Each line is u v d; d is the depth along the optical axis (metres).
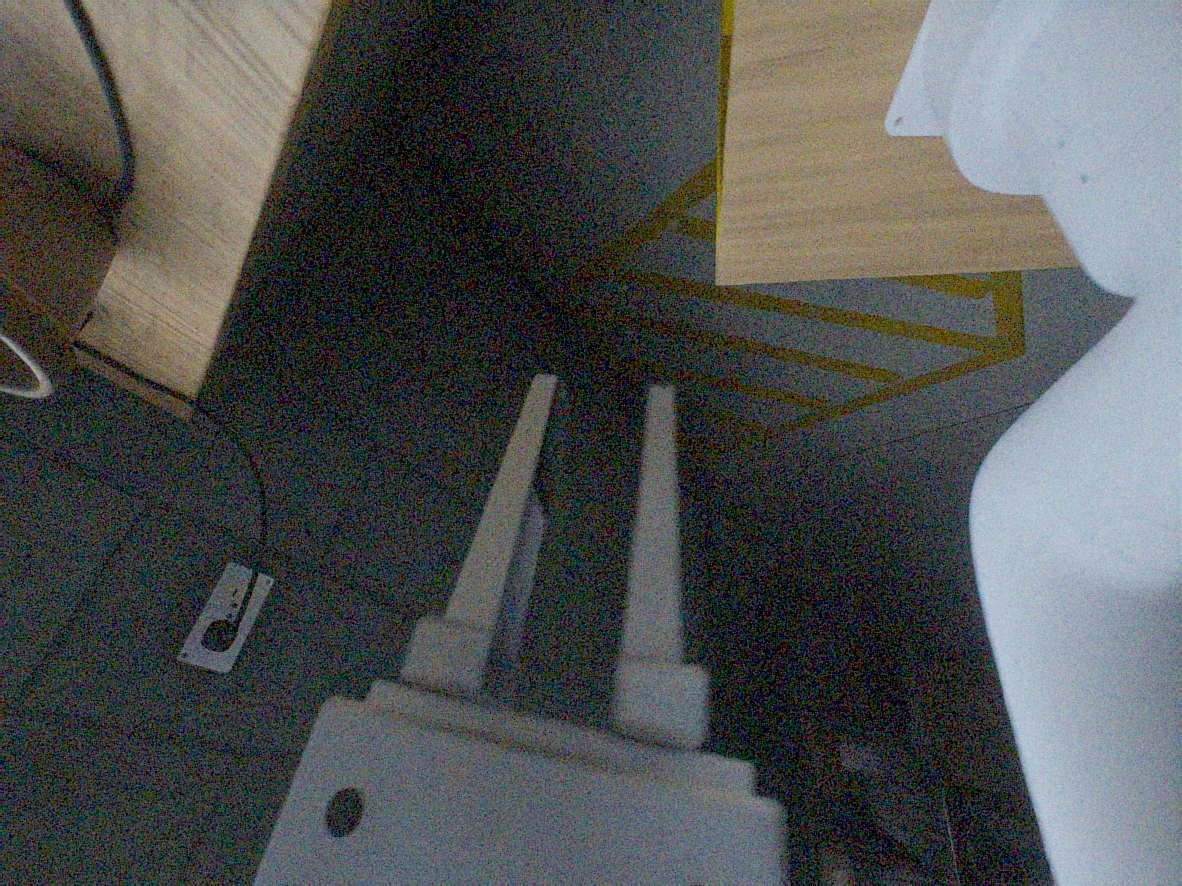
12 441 0.455
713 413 1.447
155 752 0.485
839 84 0.301
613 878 0.067
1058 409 0.180
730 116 0.326
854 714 2.366
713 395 1.385
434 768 0.076
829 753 2.119
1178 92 0.151
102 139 0.251
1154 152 0.153
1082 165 0.179
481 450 0.916
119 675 0.477
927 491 1.546
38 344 0.248
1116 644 0.173
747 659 2.038
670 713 0.081
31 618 0.441
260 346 0.645
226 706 0.537
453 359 0.910
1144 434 0.150
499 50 0.812
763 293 1.085
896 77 0.293
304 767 0.078
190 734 0.509
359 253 0.797
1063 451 0.176
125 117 0.238
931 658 2.801
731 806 0.070
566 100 0.852
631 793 0.072
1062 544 0.185
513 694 0.112
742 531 2.013
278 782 0.560
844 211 0.361
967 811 5.931
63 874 0.424
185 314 0.357
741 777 0.083
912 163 0.327
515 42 0.798
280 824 0.074
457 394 0.899
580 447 1.171
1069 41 0.192
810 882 1.680
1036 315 0.998
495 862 0.069
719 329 1.191
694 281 1.095
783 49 0.293
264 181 0.252
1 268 0.235
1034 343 1.051
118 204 0.278
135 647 0.490
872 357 1.167
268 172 0.247
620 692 0.083
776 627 2.173
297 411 0.665
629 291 1.153
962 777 2.848
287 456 0.643
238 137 0.235
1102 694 0.169
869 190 0.346
